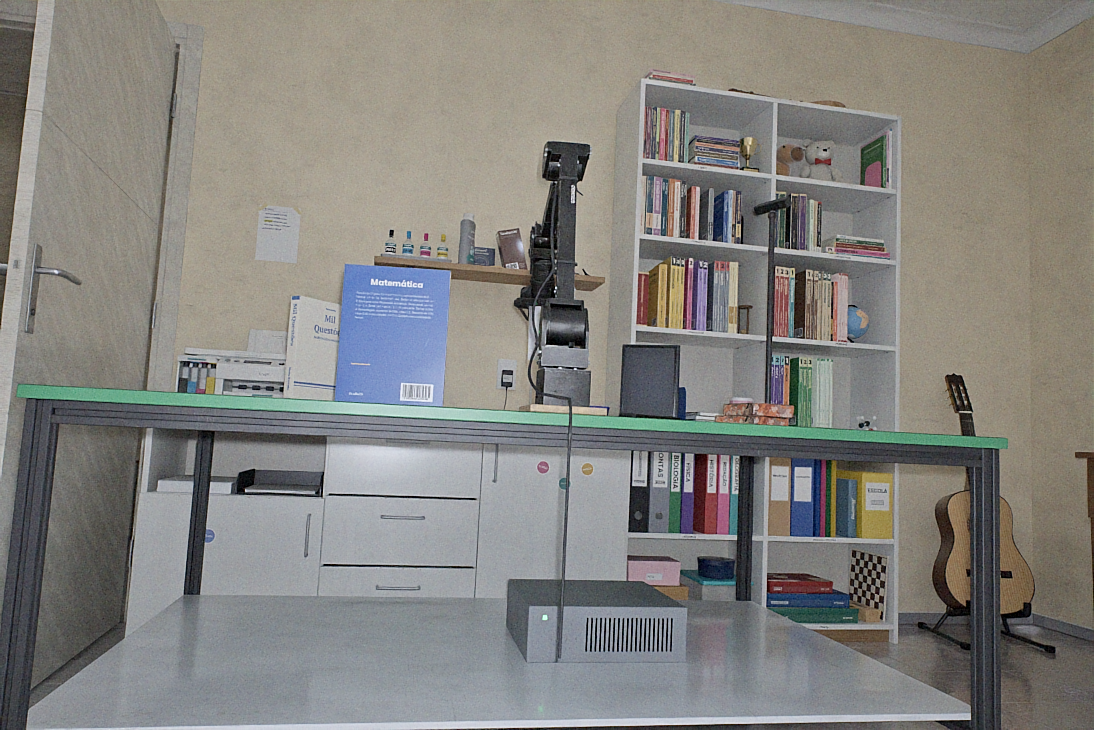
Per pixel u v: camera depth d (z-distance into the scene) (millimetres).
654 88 3067
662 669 1702
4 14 2879
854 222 3500
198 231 2957
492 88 3240
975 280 3645
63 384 2119
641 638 1751
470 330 3139
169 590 2374
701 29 3460
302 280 3020
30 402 1218
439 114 3185
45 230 1938
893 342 3173
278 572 2441
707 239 3057
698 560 3050
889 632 3077
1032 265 3697
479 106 3223
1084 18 3499
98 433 2422
